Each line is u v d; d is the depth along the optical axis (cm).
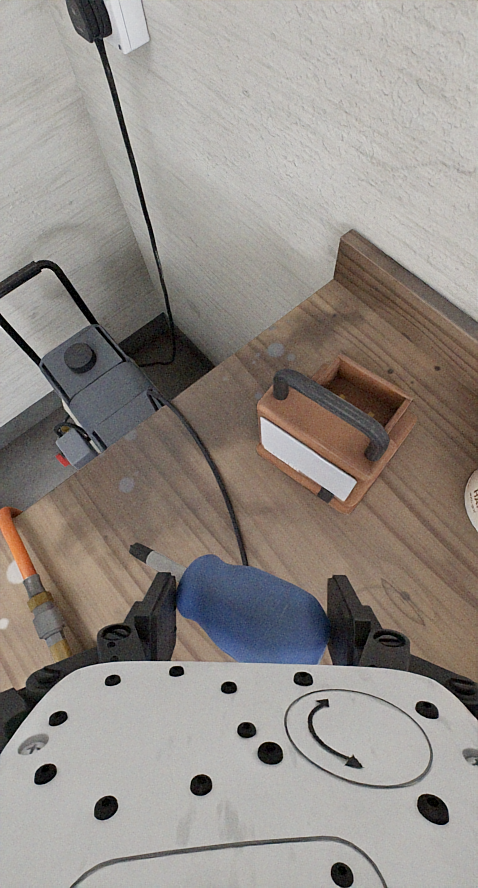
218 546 45.9
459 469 46.5
